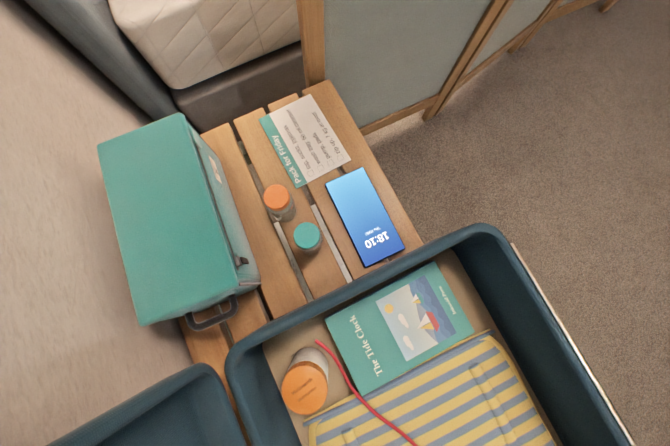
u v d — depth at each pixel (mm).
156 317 304
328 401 386
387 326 387
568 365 294
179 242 322
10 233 243
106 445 191
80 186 358
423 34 562
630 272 860
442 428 360
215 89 671
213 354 415
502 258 326
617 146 957
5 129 284
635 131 968
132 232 326
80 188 356
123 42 517
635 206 907
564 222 900
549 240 888
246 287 373
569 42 1058
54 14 390
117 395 273
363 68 579
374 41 519
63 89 411
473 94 1013
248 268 381
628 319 828
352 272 438
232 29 552
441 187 936
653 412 770
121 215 331
